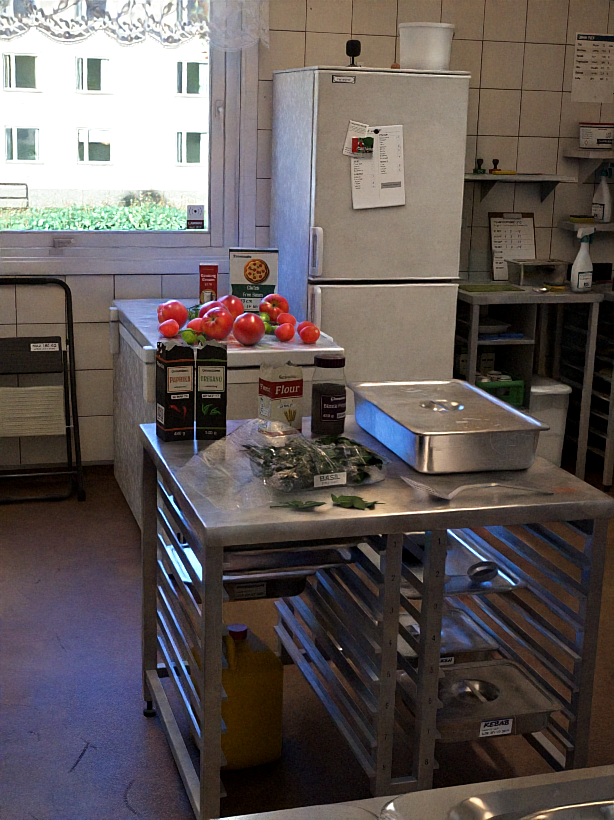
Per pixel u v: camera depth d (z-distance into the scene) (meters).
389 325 4.671
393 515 2.366
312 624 2.896
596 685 3.400
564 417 5.262
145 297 5.059
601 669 3.501
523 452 2.670
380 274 4.612
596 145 5.286
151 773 2.880
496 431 2.619
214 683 2.354
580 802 0.565
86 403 5.093
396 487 2.540
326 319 4.592
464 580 2.862
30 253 4.943
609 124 5.262
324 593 3.209
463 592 2.744
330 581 2.757
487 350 5.294
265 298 4.455
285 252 4.880
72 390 4.905
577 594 2.571
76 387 5.065
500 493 2.519
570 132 5.430
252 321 3.979
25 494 4.954
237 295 4.657
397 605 2.429
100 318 5.026
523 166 5.404
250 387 3.963
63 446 5.108
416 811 0.538
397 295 4.651
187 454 2.743
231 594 2.796
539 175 5.259
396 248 4.605
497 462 2.660
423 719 2.510
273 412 2.902
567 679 2.645
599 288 5.246
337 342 4.627
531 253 5.451
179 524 2.724
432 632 2.467
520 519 2.450
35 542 4.404
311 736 3.074
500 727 2.634
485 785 0.570
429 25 4.528
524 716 2.642
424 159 4.554
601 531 2.526
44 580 4.049
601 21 5.348
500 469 2.671
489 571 2.872
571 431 5.701
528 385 5.115
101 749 2.982
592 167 5.367
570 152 5.372
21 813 2.700
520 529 4.697
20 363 4.853
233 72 5.004
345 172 4.479
